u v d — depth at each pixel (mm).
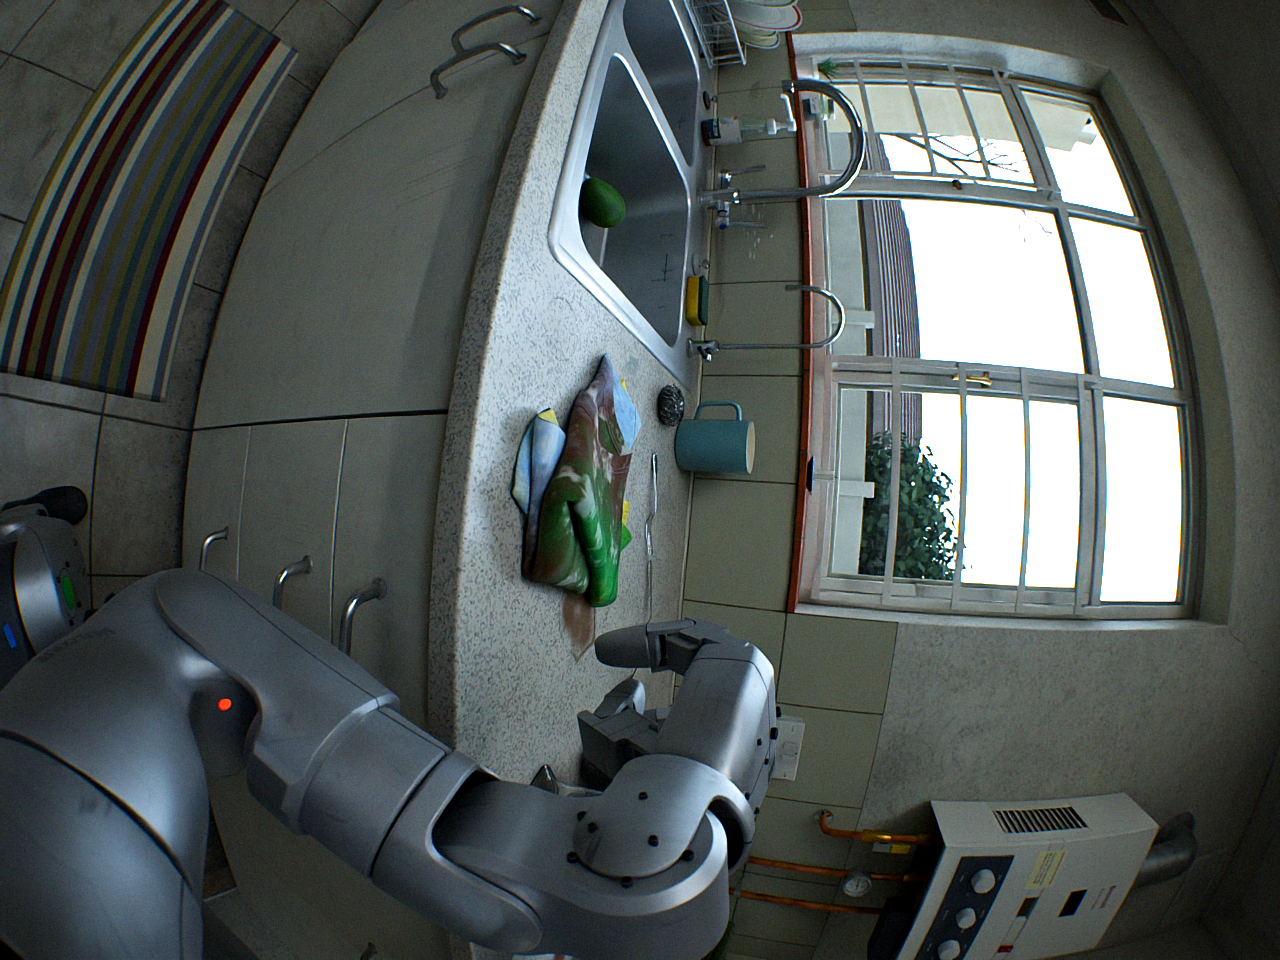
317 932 433
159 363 594
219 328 629
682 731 171
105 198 377
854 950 664
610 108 582
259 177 708
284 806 97
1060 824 499
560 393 445
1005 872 478
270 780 97
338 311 457
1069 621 698
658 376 695
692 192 799
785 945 709
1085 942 366
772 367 855
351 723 121
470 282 381
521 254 364
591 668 541
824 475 831
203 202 596
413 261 416
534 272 385
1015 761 630
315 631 421
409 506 379
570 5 375
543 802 136
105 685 53
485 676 357
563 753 481
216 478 556
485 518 354
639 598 678
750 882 760
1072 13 589
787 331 850
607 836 114
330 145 564
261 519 481
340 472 423
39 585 136
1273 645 393
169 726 64
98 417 481
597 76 429
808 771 757
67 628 157
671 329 778
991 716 662
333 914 412
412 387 392
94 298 425
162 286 565
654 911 93
